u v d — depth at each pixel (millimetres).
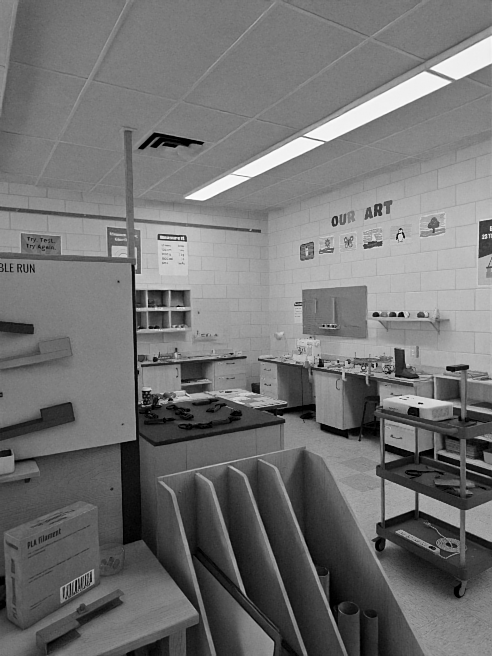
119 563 1289
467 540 2582
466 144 4190
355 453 4473
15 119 3487
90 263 1305
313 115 3500
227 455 1754
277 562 1521
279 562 1511
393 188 4989
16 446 1219
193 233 6429
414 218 4770
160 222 6163
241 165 4599
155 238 6141
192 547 1482
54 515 1149
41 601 1071
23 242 5310
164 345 6253
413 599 2242
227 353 6728
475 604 2197
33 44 2509
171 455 1634
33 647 983
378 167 4838
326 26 2390
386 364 5115
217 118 3527
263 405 3914
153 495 1625
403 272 4916
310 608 1377
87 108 3316
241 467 1571
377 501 3370
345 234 5645
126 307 1363
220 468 1528
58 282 1262
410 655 1317
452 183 4384
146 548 1382
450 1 2208
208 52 2615
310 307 6228
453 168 4369
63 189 5506
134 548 1383
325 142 3941
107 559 1325
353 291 5521
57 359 1266
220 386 6279
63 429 1280
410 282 4843
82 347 1300
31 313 1229
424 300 4703
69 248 5577
